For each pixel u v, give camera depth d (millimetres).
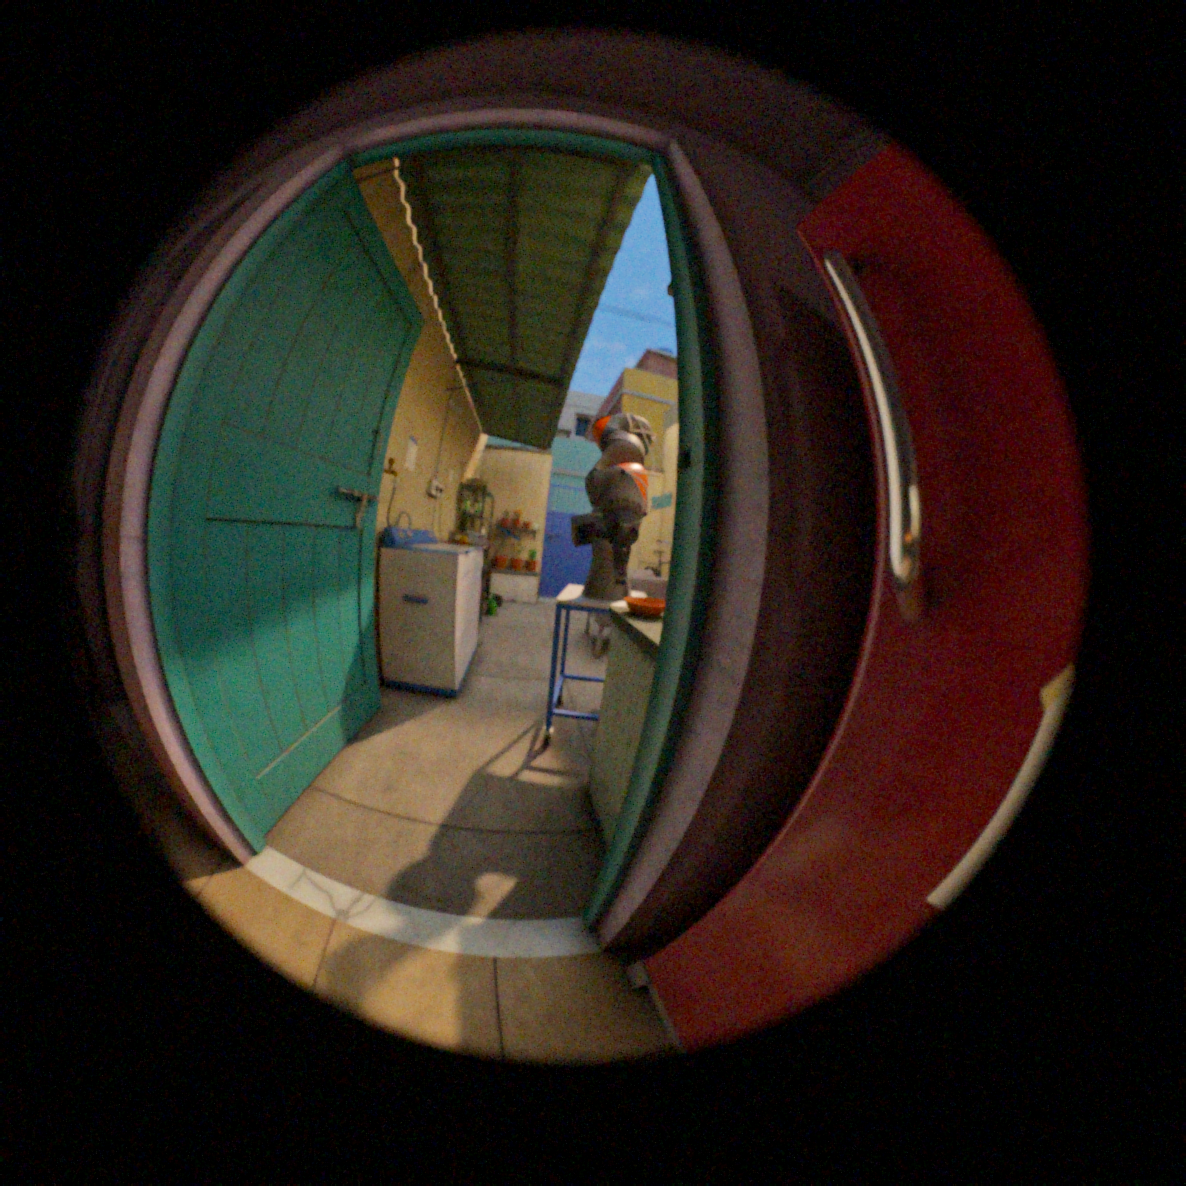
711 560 272
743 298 203
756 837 238
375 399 943
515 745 1111
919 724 63
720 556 265
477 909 308
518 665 2021
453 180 477
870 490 243
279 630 546
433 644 1390
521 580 4142
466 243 856
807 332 222
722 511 267
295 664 599
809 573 217
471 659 1930
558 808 760
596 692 1725
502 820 668
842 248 84
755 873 119
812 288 232
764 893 94
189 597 230
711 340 271
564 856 546
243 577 416
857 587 238
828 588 224
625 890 259
